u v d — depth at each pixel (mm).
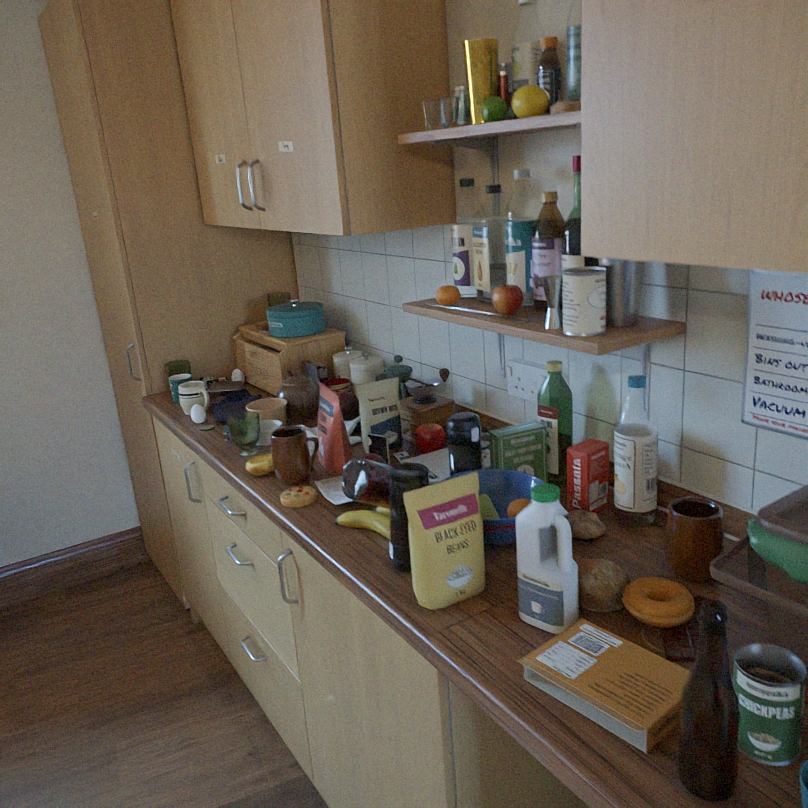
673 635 1119
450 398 2095
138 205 2457
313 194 1821
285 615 1808
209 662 2650
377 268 2279
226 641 2392
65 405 3076
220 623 2409
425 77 1762
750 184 875
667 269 1387
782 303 1208
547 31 1510
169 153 2473
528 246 1579
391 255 2194
